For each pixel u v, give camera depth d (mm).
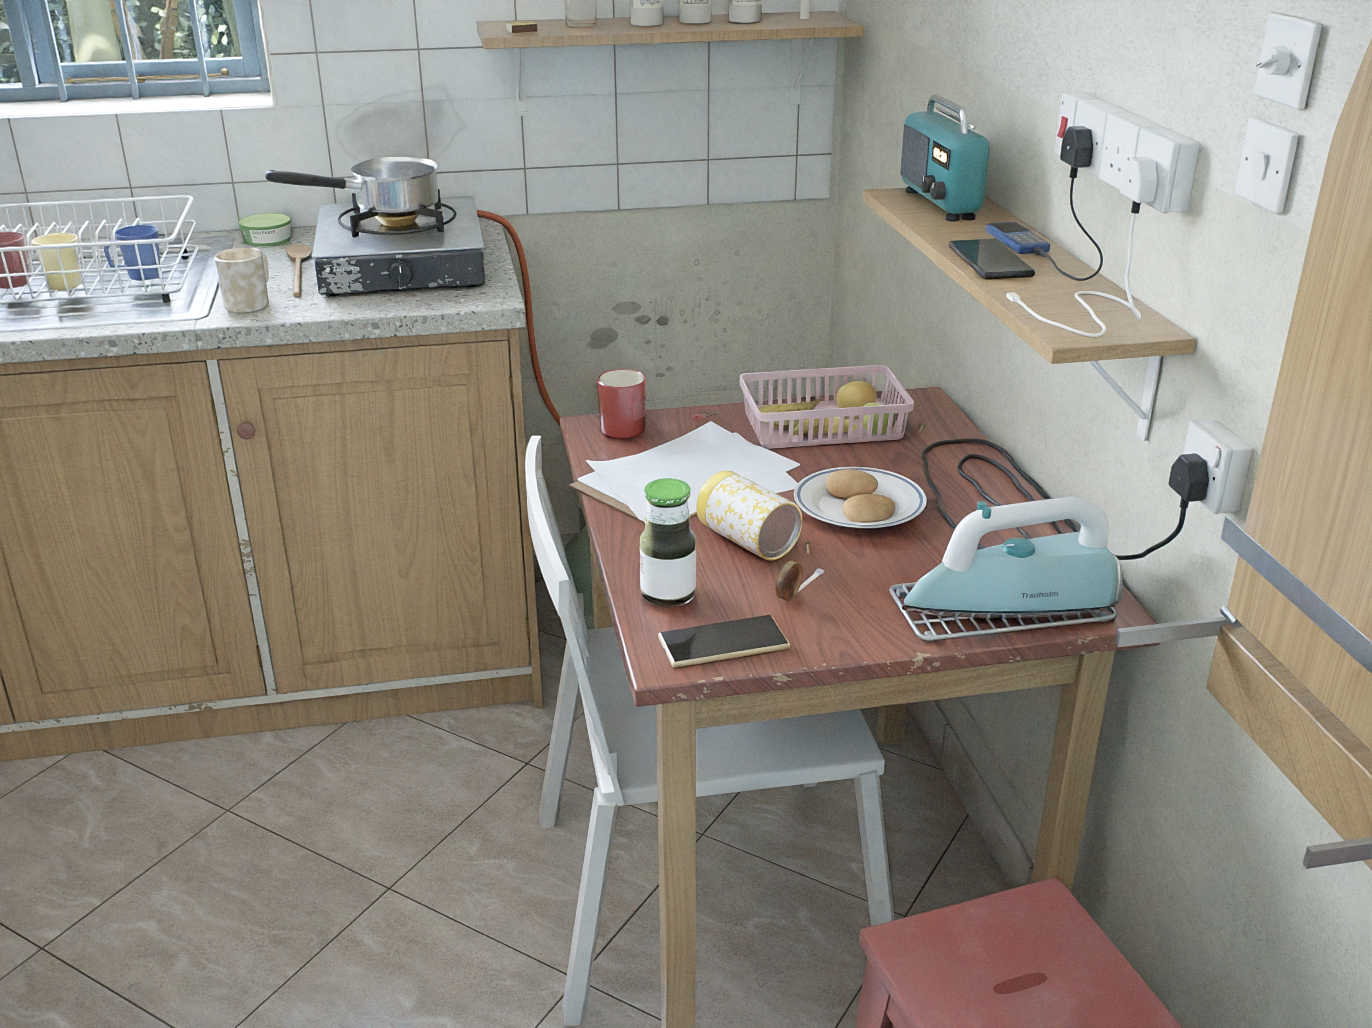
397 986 2197
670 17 2769
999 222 2098
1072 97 1844
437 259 2449
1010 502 2071
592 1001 2170
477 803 2593
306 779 2656
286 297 2455
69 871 2431
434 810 2576
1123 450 1865
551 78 2804
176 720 2737
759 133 2943
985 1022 1572
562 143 2871
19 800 2602
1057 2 1933
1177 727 1792
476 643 2764
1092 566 1749
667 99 2871
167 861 2454
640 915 2336
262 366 2397
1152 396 1766
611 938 2290
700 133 2918
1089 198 1894
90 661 2606
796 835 2513
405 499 2575
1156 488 1788
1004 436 2260
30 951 2264
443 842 2497
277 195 2808
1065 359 1634
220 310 2394
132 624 2587
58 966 2235
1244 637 1588
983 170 2061
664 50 2822
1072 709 1860
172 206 2778
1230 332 1587
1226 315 1592
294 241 2758
